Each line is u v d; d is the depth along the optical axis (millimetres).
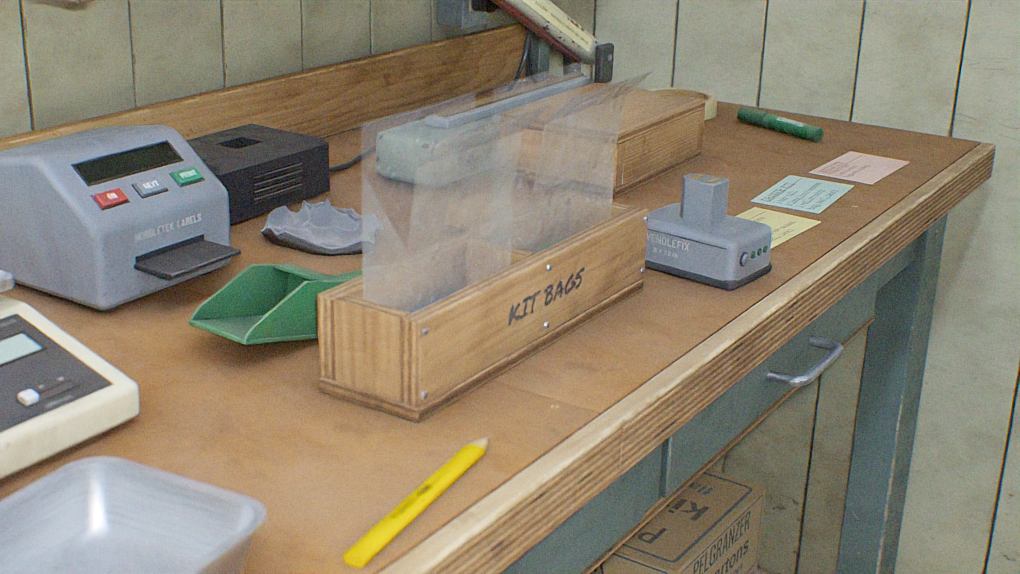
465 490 836
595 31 2071
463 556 787
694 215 1213
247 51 1585
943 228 1750
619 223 1114
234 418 921
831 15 1860
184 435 895
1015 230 1804
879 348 1764
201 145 1362
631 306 1143
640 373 1012
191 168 1155
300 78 1595
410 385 915
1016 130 1767
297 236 1248
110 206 1078
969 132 1801
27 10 1317
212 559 677
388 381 925
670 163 1546
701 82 1996
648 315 1125
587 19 2072
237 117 1520
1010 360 1857
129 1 1423
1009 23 1735
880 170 1581
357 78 1685
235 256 1235
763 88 1945
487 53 1918
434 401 931
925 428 1954
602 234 1091
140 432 898
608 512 1059
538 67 2003
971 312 1868
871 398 1790
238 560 712
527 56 1864
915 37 1805
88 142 1122
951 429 1932
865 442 1813
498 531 817
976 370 1888
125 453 869
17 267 1123
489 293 962
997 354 1865
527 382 991
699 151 1608
